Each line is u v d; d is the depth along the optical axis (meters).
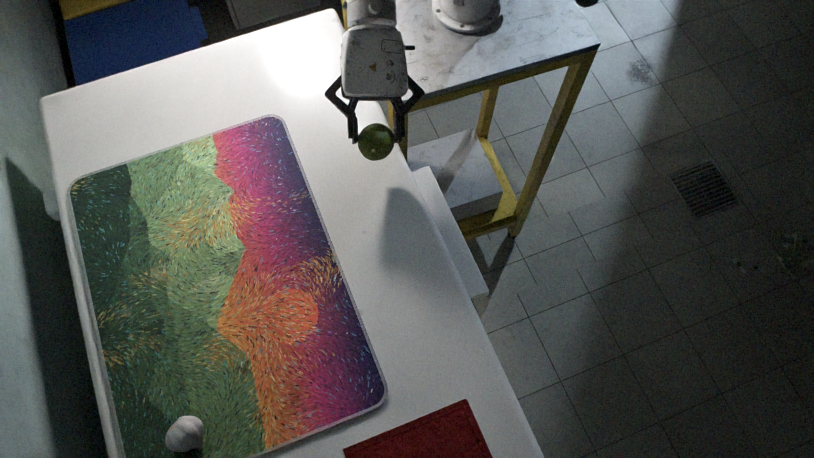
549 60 1.102
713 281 1.844
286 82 1.093
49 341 1.034
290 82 1.093
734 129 2.058
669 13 2.259
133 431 0.853
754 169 1.997
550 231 1.910
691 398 1.707
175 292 0.934
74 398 1.048
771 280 1.845
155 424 0.857
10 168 1.127
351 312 0.921
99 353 0.901
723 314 1.803
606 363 1.747
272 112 1.068
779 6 2.274
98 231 0.974
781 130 2.057
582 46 1.107
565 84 1.229
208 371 0.886
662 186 1.972
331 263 0.952
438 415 0.865
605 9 2.266
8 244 1.014
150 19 1.697
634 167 2.000
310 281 0.941
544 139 1.412
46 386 0.967
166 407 0.866
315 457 0.844
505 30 1.121
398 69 0.936
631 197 1.956
